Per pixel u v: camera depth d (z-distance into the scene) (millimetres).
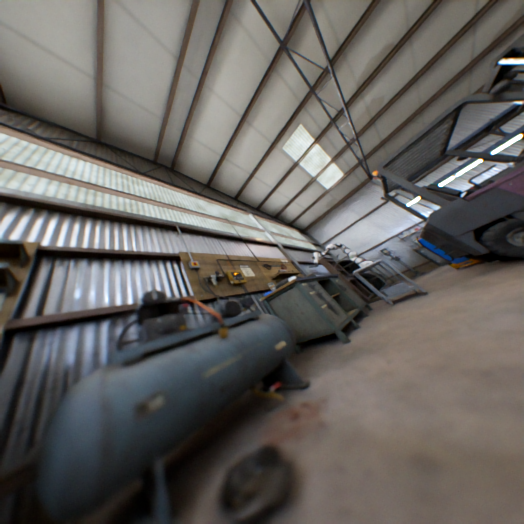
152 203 2590
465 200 1611
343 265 5065
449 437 371
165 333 804
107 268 1426
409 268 5297
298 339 1681
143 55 2723
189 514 447
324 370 1005
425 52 3716
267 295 1967
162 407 525
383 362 810
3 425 682
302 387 870
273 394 727
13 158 1829
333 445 473
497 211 1475
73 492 376
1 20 1996
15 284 948
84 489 383
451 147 4728
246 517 346
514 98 1452
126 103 3107
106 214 1807
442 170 5145
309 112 4181
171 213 2751
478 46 3847
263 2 2710
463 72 4180
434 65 3963
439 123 1852
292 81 3607
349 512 316
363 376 761
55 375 845
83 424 434
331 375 902
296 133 4577
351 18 3065
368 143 5287
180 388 583
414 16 3228
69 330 1007
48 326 958
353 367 888
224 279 1993
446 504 275
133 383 544
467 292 1348
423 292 2090
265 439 616
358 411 561
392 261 5943
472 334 731
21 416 712
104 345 1035
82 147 2841
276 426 665
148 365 622
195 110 3654
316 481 396
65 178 1899
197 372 650
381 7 3040
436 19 3325
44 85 2517
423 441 385
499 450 314
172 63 2963
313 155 5247
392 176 2049
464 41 3714
